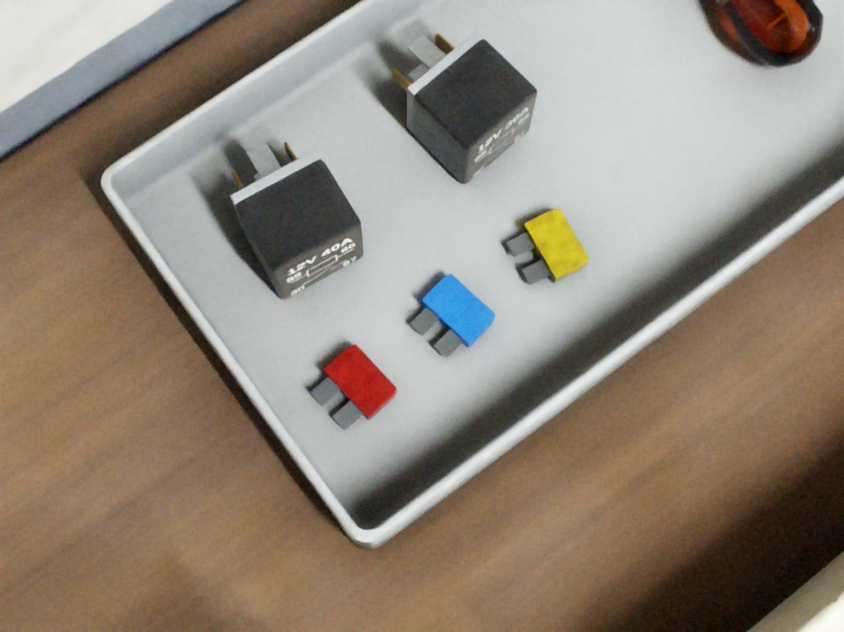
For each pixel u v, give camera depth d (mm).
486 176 381
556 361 366
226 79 391
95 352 367
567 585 352
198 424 362
